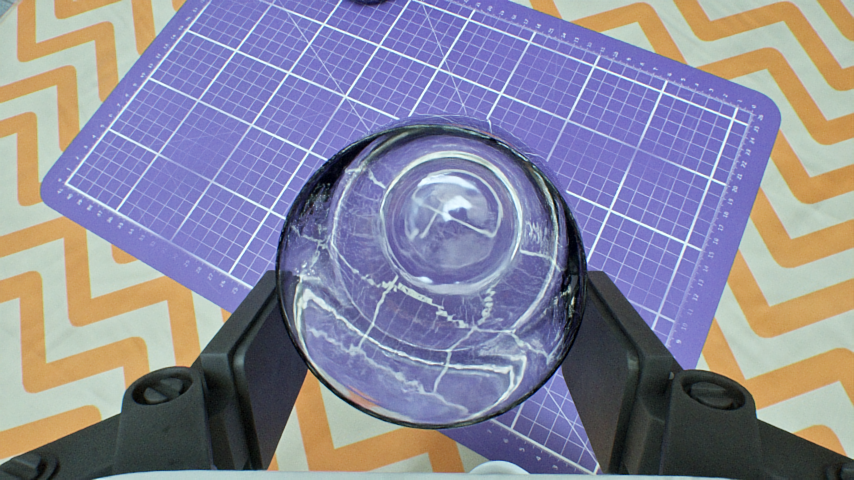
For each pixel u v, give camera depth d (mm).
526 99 327
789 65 324
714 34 336
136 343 294
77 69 365
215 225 313
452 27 350
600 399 96
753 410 71
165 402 74
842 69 321
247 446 91
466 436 263
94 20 380
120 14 380
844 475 64
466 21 351
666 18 343
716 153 305
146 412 72
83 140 341
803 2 340
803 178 298
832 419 255
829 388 260
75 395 287
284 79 346
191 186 323
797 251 284
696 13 343
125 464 62
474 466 260
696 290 279
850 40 328
